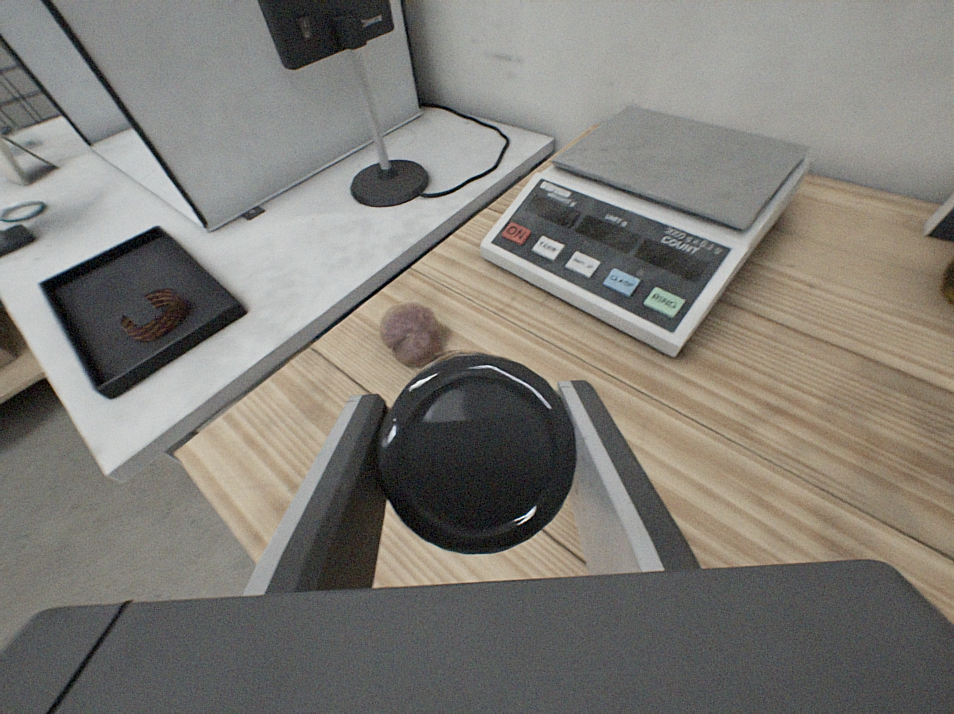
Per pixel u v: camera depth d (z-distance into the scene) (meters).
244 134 0.572
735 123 0.521
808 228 0.436
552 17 0.579
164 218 0.633
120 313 0.495
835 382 0.320
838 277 0.389
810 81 0.451
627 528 0.059
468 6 0.649
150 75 0.468
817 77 0.446
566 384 0.101
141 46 0.451
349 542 0.071
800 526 0.259
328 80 0.626
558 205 0.410
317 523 0.064
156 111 0.486
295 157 0.642
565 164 0.420
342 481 0.074
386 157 0.601
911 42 0.389
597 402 0.092
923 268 0.387
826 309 0.366
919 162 0.438
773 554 0.250
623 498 0.065
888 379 0.318
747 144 0.413
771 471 0.281
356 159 0.704
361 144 0.723
